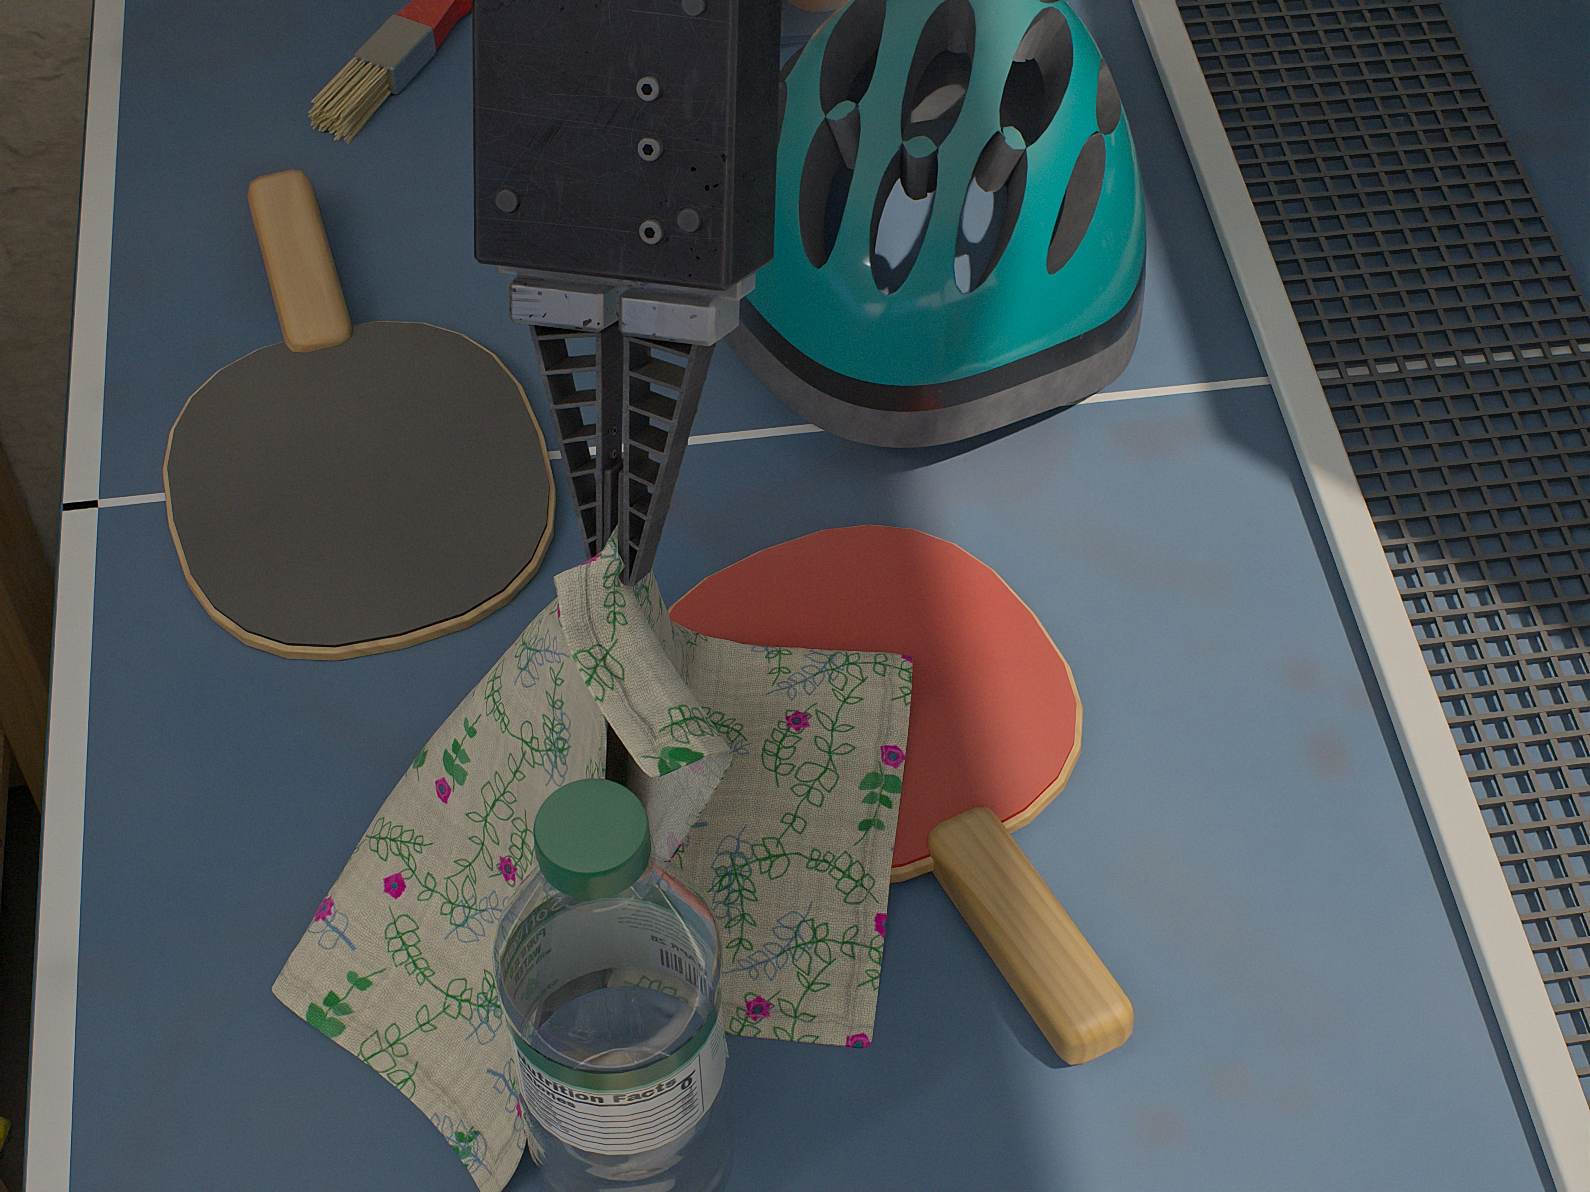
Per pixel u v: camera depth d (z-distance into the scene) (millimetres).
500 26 632
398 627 945
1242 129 1111
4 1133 1422
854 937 862
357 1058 843
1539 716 918
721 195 628
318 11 1180
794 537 980
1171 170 1108
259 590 953
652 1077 707
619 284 658
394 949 846
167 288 1067
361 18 1176
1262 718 926
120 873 888
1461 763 899
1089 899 879
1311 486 983
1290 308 1036
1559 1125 812
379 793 908
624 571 686
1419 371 1021
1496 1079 834
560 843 653
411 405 1005
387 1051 840
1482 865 873
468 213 1094
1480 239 1069
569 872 649
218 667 944
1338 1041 844
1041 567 970
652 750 661
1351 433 1012
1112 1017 819
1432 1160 817
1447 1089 832
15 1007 1712
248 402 1005
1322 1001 853
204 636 953
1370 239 1080
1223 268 1070
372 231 1088
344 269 1073
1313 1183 812
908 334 939
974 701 914
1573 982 849
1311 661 942
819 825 875
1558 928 862
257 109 1137
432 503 978
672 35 618
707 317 648
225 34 1170
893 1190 812
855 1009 851
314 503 977
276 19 1177
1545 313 1052
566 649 747
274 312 1058
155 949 869
